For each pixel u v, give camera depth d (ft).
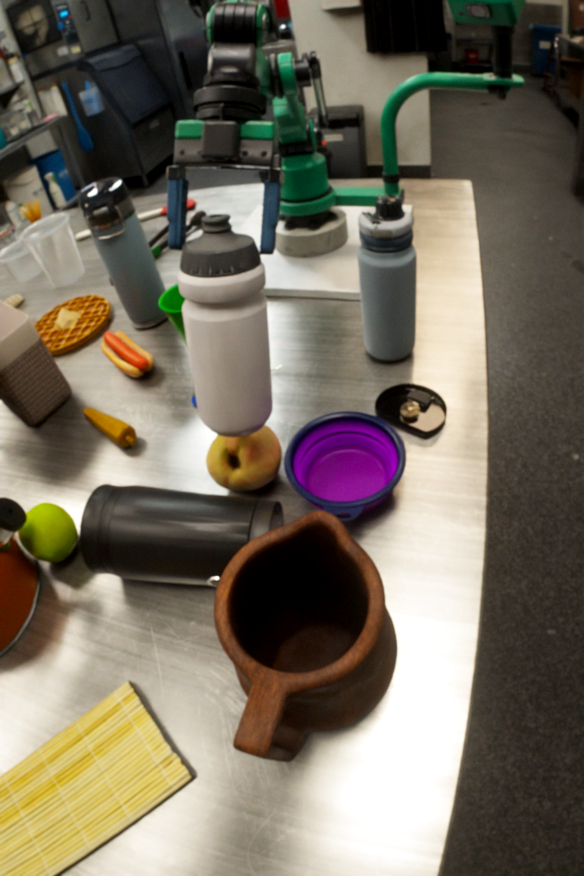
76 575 1.740
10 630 1.554
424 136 8.946
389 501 1.714
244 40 0.972
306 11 7.422
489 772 3.159
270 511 1.457
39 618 1.643
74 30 9.527
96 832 1.115
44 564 1.796
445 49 7.182
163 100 12.255
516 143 11.228
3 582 1.524
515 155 10.599
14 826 1.137
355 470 1.815
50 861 1.060
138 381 2.404
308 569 1.182
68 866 1.053
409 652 1.364
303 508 1.761
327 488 1.787
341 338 2.332
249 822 1.123
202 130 1.021
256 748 0.794
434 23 6.795
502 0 1.323
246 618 1.138
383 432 1.760
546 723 3.288
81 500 1.973
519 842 2.742
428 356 2.150
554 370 5.678
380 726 1.241
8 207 9.793
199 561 1.431
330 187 2.651
